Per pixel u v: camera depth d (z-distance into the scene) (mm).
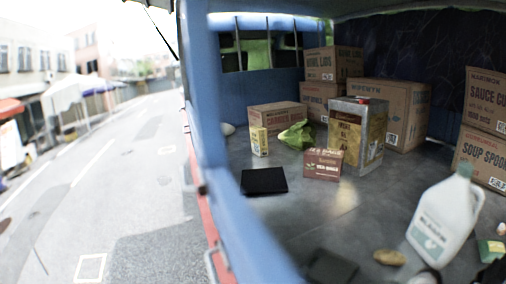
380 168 858
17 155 2727
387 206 603
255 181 852
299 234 561
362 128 744
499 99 376
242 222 209
